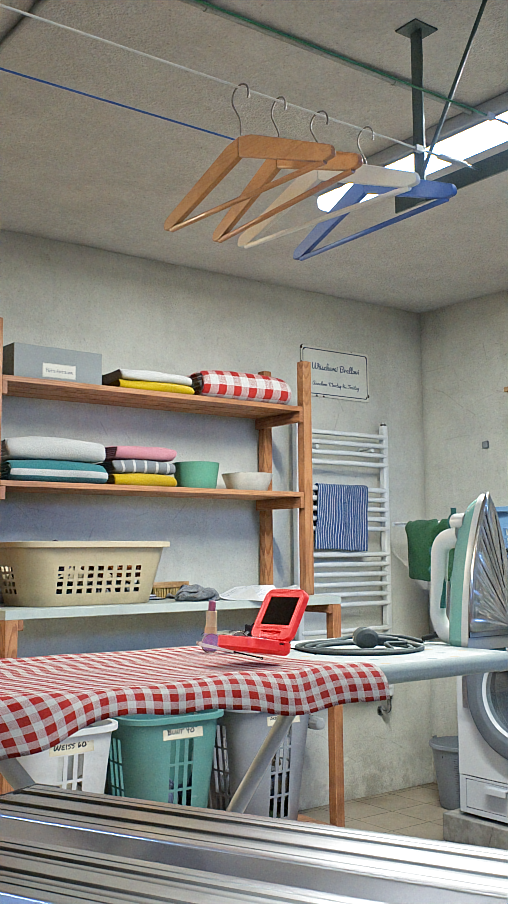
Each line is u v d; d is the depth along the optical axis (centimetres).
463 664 147.3
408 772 433.8
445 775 395.0
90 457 322.4
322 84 236.9
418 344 462.6
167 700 114.4
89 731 297.9
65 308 352.8
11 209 320.9
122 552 311.6
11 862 53.7
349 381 433.1
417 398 458.9
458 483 440.4
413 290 424.2
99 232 344.5
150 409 370.5
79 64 226.3
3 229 340.5
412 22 208.5
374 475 437.7
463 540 174.9
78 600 304.2
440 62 226.7
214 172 163.2
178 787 329.8
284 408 370.8
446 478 446.2
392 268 391.1
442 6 203.4
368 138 268.0
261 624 145.6
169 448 374.0
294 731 348.3
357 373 436.5
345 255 373.4
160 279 378.5
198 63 226.2
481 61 226.4
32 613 286.5
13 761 119.9
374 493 436.7
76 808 65.1
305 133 264.5
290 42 213.6
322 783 404.1
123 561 312.2
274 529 401.0
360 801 409.2
